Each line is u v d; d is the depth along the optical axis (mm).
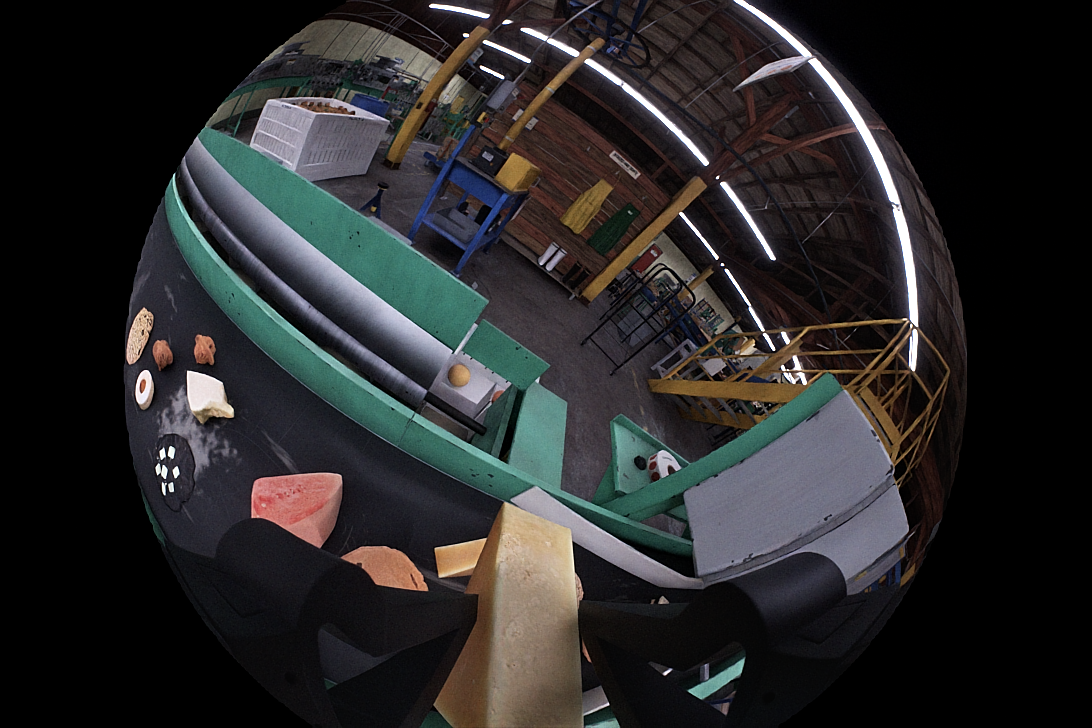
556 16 2352
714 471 311
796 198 3566
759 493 233
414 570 216
